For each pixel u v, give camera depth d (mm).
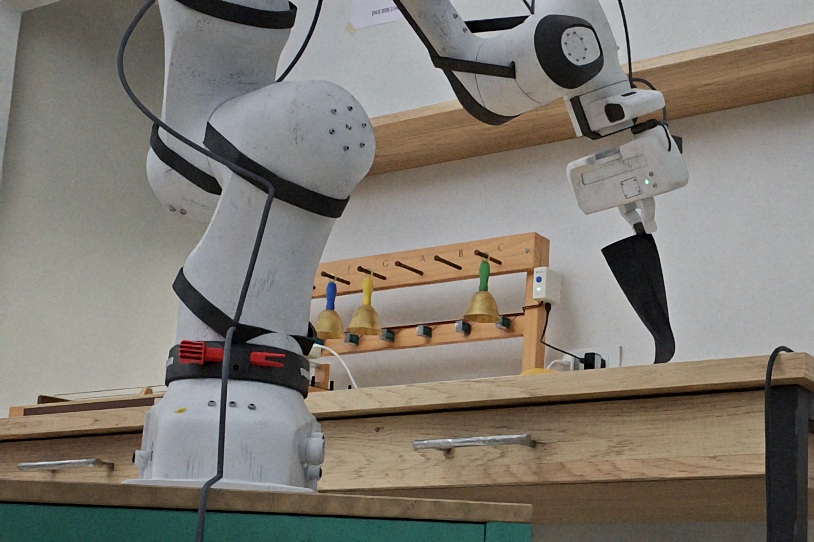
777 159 2072
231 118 1040
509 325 2162
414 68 2509
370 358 2429
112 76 3787
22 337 3468
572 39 1391
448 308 2357
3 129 3322
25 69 3530
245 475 932
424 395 1446
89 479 1746
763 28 2131
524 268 2131
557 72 1380
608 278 2194
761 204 2072
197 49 1056
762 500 1528
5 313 3427
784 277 2027
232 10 1040
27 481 827
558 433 1385
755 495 1465
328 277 2271
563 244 2254
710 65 1967
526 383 1379
